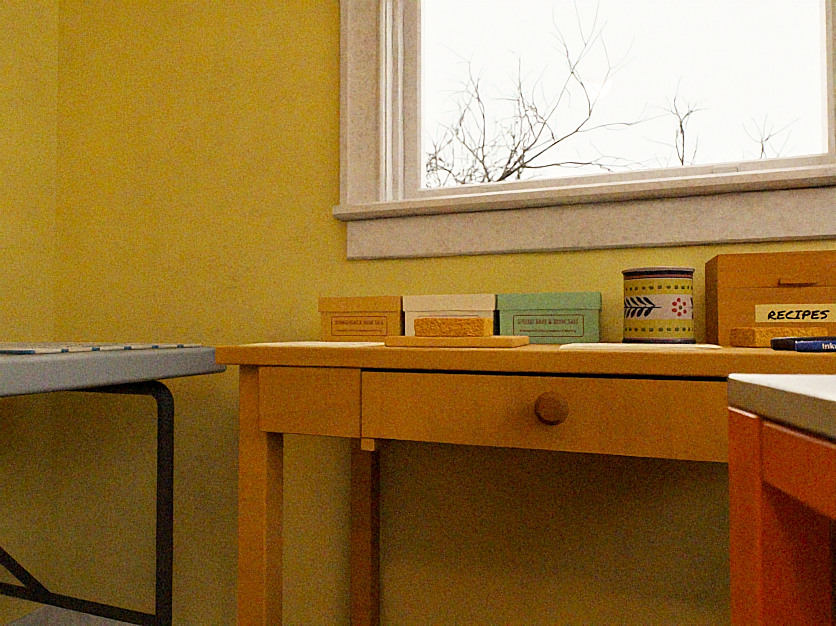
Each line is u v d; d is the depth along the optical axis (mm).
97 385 720
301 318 1089
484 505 961
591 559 901
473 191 1042
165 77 1214
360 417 609
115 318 1246
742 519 268
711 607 843
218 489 1144
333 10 1081
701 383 497
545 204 916
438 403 578
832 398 197
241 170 1143
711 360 493
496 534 953
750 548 260
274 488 683
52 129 1310
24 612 1238
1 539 1193
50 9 1308
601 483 899
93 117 1282
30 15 1262
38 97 1278
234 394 1136
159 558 875
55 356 667
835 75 856
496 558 952
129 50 1250
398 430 592
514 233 939
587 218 901
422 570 995
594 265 910
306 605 1071
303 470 1080
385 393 597
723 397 491
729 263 707
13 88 1225
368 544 955
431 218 989
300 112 1100
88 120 1287
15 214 1227
